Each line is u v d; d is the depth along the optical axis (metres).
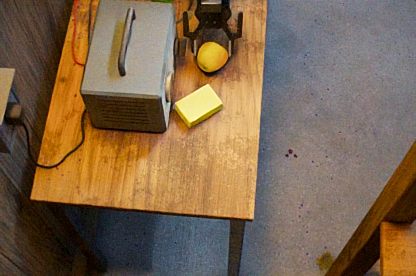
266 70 2.397
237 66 1.522
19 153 1.436
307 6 2.524
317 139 2.277
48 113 1.470
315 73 2.392
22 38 1.393
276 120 2.308
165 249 2.105
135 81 1.304
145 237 2.123
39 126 1.570
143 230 2.133
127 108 1.340
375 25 2.488
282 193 2.190
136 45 1.341
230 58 1.532
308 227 2.138
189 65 1.523
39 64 1.530
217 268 2.079
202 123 1.458
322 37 2.461
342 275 1.159
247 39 1.555
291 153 2.252
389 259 0.838
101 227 2.137
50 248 1.737
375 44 2.449
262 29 1.568
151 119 1.380
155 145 1.435
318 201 2.177
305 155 2.250
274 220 2.149
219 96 1.488
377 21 2.496
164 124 1.404
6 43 1.299
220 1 1.355
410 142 2.272
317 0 2.537
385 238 0.850
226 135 1.446
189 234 2.128
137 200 1.379
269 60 2.416
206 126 1.455
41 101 1.571
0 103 1.108
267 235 2.127
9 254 1.407
